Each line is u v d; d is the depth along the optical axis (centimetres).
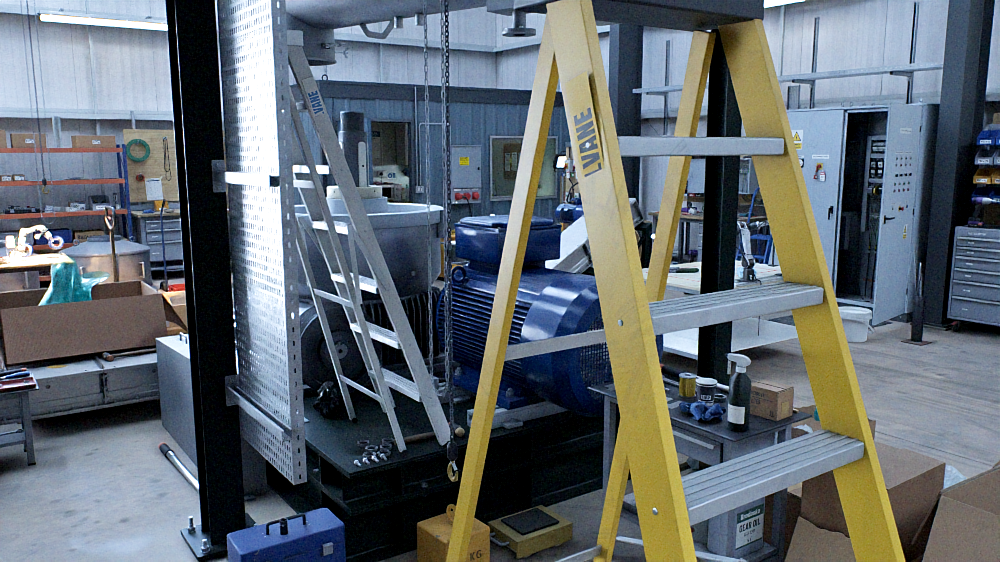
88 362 502.1
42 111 1029.9
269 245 284.1
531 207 132.3
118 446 462.2
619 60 1086.9
